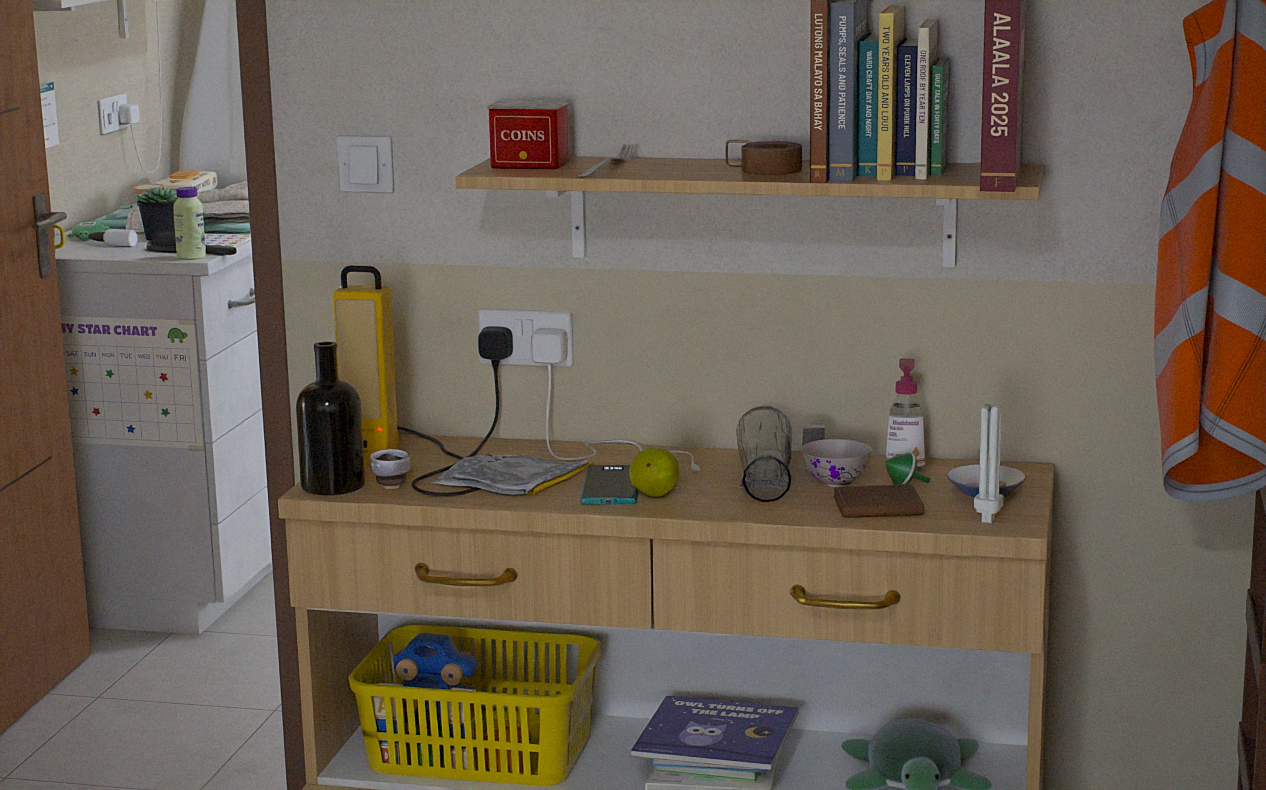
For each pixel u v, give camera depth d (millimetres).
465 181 2938
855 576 2829
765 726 3105
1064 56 2922
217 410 4726
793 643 3210
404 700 3180
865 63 2845
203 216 4947
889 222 3033
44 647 4481
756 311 3108
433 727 3062
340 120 3164
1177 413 2762
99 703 4463
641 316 3146
